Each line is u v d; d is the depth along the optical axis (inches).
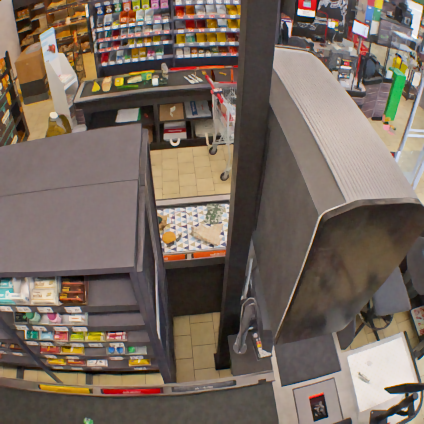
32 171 52.76
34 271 39.62
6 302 47.86
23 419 60.86
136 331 60.63
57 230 44.21
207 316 117.24
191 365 105.19
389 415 55.50
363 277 37.45
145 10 158.10
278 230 43.76
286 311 41.52
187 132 181.76
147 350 65.01
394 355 71.58
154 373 103.00
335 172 31.99
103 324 54.73
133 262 41.04
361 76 160.91
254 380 71.34
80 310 48.88
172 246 96.59
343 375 70.13
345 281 37.24
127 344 58.68
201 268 96.50
